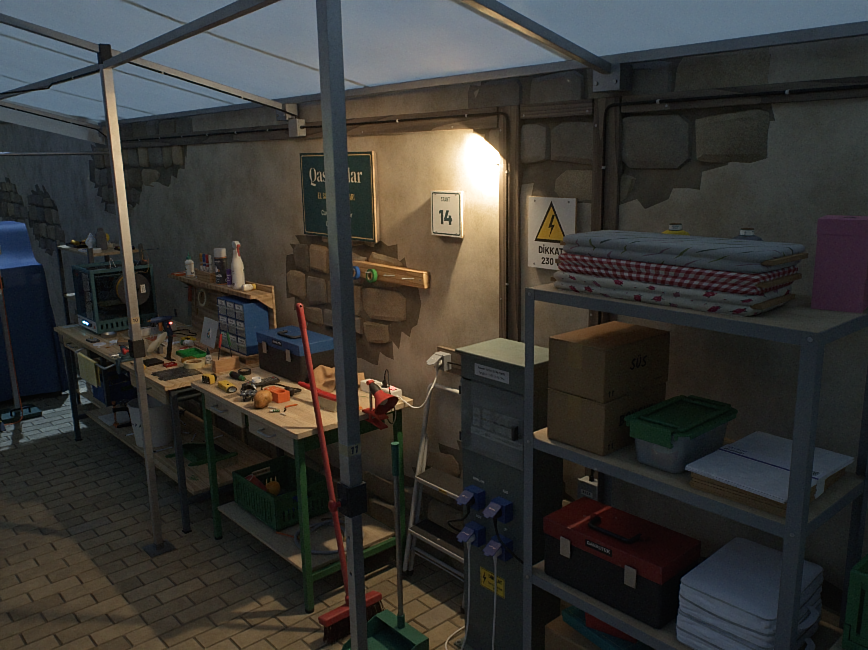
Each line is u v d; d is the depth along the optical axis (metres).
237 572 3.399
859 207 1.877
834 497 1.783
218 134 4.332
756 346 2.134
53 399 5.926
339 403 1.808
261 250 4.222
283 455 4.073
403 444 3.498
